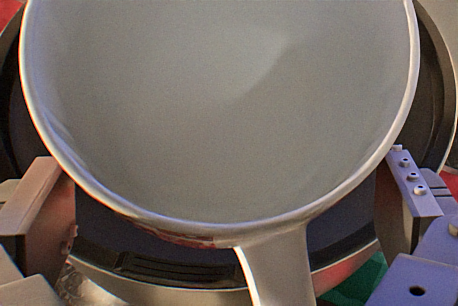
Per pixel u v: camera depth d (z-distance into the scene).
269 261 0.152
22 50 0.138
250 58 0.238
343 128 0.224
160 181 0.217
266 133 0.231
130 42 0.214
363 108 0.209
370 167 0.148
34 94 0.136
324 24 0.222
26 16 0.141
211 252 0.322
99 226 0.321
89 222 0.321
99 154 0.194
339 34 0.218
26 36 0.139
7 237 0.120
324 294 0.442
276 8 0.230
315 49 0.234
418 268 0.110
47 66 0.152
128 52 0.215
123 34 0.207
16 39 0.368
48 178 0.142
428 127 0.393
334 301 0.440
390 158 0.166
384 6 0.178
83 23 0.177
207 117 0.228
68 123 0.166
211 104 0.230
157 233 0.148
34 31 0.141
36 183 0.139
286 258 0.153
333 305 0.438
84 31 0.180
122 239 0.318
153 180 0.216
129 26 0.208
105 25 0.193
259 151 0.228
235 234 0.137
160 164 0.219
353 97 0.220
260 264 0.152
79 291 0.416
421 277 0.107
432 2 0.486
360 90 0.213
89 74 0.193
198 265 0.296
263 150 0.229
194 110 0.228
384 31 0.183
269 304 0.151
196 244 0.161
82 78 0.187
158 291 0.321
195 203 0.217
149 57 0.226
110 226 0.322
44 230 0.133
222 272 0.295
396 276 0.107
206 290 0.297
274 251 0.153
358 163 0.173
